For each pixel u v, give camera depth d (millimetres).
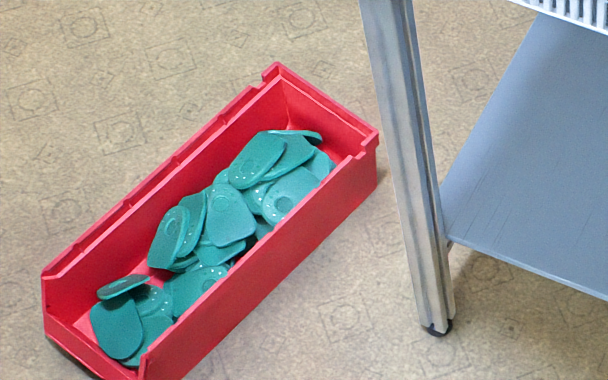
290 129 2177
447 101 2206
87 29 2275
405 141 1589
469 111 2197
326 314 2038
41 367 2005
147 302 2003
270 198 2019
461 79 2225
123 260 2037
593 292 1786
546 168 1870
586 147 1884
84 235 1946
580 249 1812
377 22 1426
